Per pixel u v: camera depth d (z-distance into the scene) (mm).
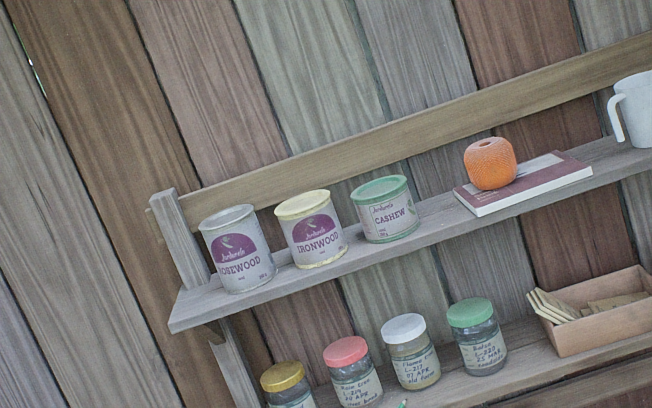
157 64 1459
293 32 1453
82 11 1430
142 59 1456
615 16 1468
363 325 1612
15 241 1538
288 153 1572
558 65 1444
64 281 1563
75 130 1486
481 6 1453
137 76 1464
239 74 1470
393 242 1371
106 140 1493
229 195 1485
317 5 1442
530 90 1454
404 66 1477
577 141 1527
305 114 1494
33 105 1470
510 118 1467
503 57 1479
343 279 1584
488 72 1486
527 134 1519
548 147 1528
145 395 1635
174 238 1479
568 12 1462
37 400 1628
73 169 1505
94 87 1467
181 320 1378
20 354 1600
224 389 1639
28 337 1591
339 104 1491
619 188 1617
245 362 1573
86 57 1452
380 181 1434
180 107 1482
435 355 1477
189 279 1502
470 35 1466
